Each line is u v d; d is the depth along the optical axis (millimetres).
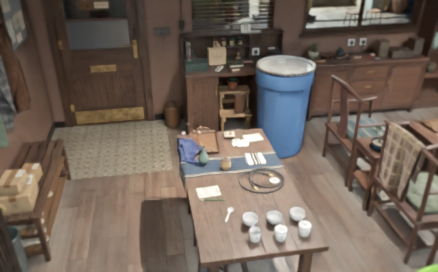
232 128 4995
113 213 3591
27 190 2905
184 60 4831
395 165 2985
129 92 4985
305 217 2423
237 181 2752
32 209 2930
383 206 3656
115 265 3061
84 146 4626
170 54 4826
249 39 4763
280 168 2889
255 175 2813
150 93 5006
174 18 4630
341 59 4932
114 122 5134
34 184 3064
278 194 2622
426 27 5065
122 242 3274
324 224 3450
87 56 4674
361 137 3604
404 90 5152
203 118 4660
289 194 2622
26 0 4281
